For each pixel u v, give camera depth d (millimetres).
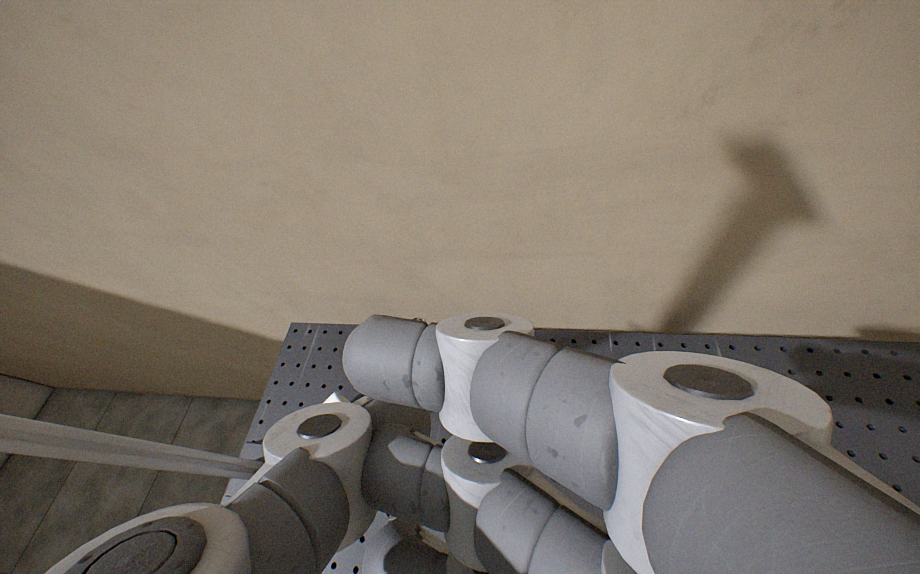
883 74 233
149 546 55
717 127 275
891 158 282
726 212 346
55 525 1298
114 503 1299
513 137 300
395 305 586
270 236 456
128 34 259
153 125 326
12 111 329
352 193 375
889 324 487
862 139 271
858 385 376
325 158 339
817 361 395
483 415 65
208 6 239
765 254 392
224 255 506
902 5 203
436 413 443
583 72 250
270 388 504
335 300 593
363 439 88
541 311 554
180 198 410
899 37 216
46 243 528
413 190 363
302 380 501
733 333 553
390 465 86
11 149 370
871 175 297
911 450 341
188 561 53
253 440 469
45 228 493
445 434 428
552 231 395
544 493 69
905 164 285
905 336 509
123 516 1269
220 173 370
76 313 770
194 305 669
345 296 577
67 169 387
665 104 264
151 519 62
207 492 1258
